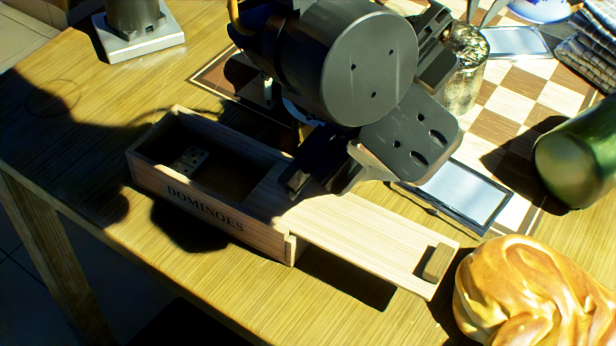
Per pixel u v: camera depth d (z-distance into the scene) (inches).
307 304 19.04
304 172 17.59
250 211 19.34
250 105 24.99
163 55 27.20
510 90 25.79
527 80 26.26
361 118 12.73
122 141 23.66
